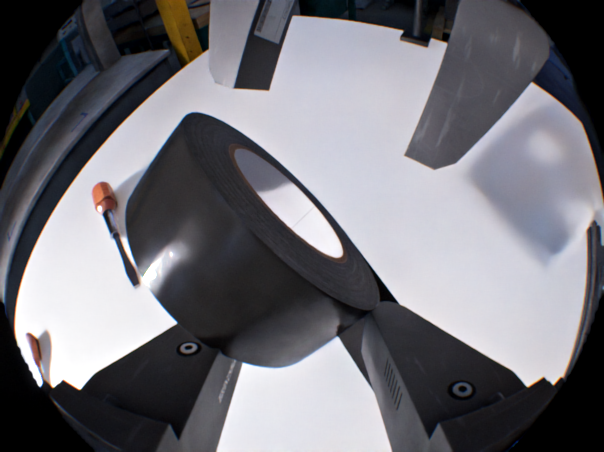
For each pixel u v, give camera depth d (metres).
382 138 0.318
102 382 0.050
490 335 0.193
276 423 0.182
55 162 0.389
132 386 0.053
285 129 0.343
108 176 0.350
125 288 0.256
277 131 0.343
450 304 0.214
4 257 0.294
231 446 0.172
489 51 0.053
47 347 0.218
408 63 0.407
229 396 0.080
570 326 0.166
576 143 0.291
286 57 0.448
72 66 1.378
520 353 0.176
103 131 0.489
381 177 0.289
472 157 0.291
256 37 0.087
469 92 0.061
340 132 0.330
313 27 0.518
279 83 0.402
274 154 0.323
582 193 0.242
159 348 0.073
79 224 0.312
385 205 0.272
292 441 0.173
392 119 0.334
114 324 0.236
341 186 0.289
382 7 2.434
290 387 0.198
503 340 0.187
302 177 0.301
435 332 0.082
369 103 0.355
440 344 0.074
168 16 0.466
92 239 0.295
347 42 0.461
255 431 0.179
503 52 0.051
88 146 0.466
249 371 0.207
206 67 0.471
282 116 0.358
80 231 0.305
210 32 0.088
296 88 0.389
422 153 0.074
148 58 0.538
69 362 0.210
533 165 0.276
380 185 0.284
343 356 0.206
